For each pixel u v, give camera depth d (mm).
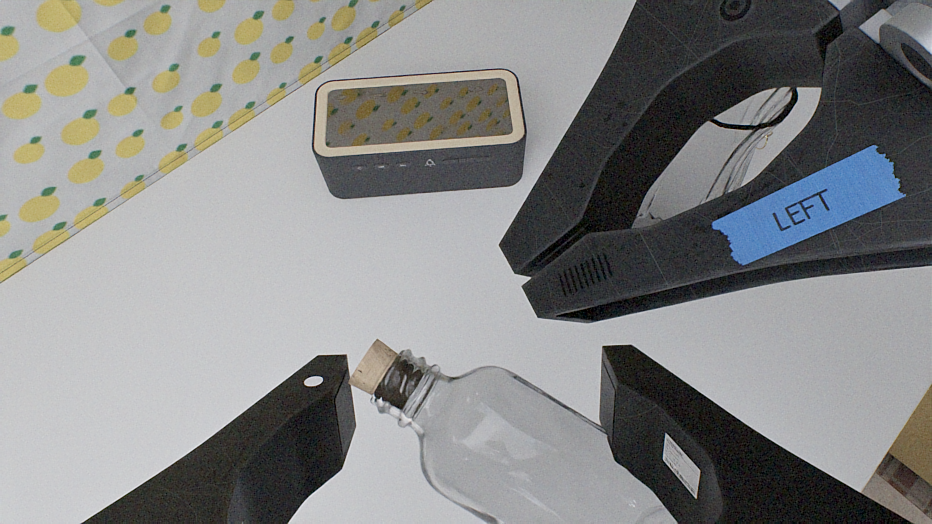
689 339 459
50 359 460
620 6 646
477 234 508
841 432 423
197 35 479
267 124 572
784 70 115
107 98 458
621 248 115
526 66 604
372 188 514
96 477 417
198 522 105
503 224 513
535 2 652
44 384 450
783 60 111
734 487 108
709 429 125
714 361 450
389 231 511
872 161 90
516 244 131
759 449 118
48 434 432
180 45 473
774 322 465
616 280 114
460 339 462
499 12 645
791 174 97
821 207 94
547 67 603
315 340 464
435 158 484
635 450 145
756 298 475
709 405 133
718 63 112
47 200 476
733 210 102
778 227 97
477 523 398
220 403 441
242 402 441
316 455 146
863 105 92
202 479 116
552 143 555
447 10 648
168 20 453
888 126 90
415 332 466
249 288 487
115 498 410
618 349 161
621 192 130
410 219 517
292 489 139
